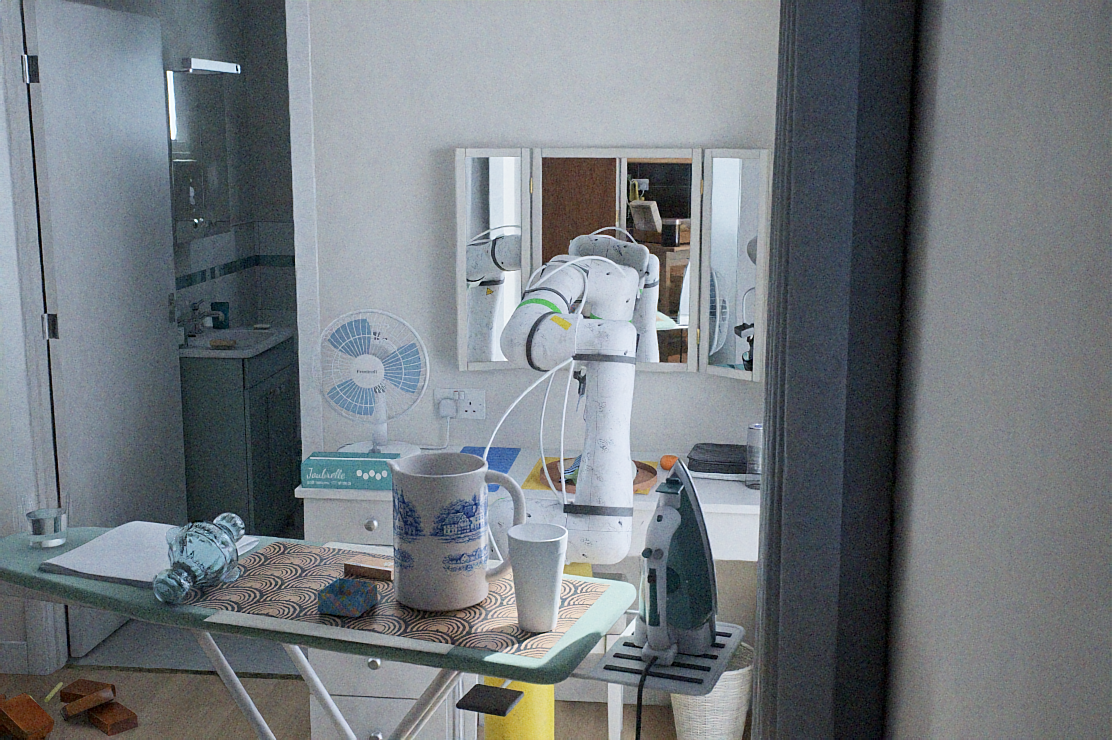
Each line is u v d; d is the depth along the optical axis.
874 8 1.657
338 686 3.326
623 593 2.093
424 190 3.548
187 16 5.113
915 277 1.679
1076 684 0.943
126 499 4.309
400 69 3.495
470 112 3.494
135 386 4.346
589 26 3.417
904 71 1.677
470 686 3.294
